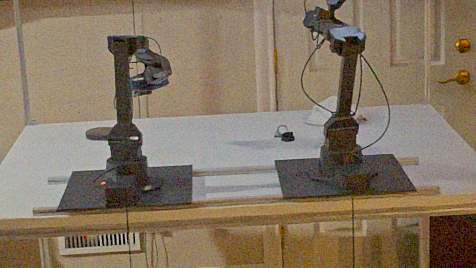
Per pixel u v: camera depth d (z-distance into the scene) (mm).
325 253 4658
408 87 4492
